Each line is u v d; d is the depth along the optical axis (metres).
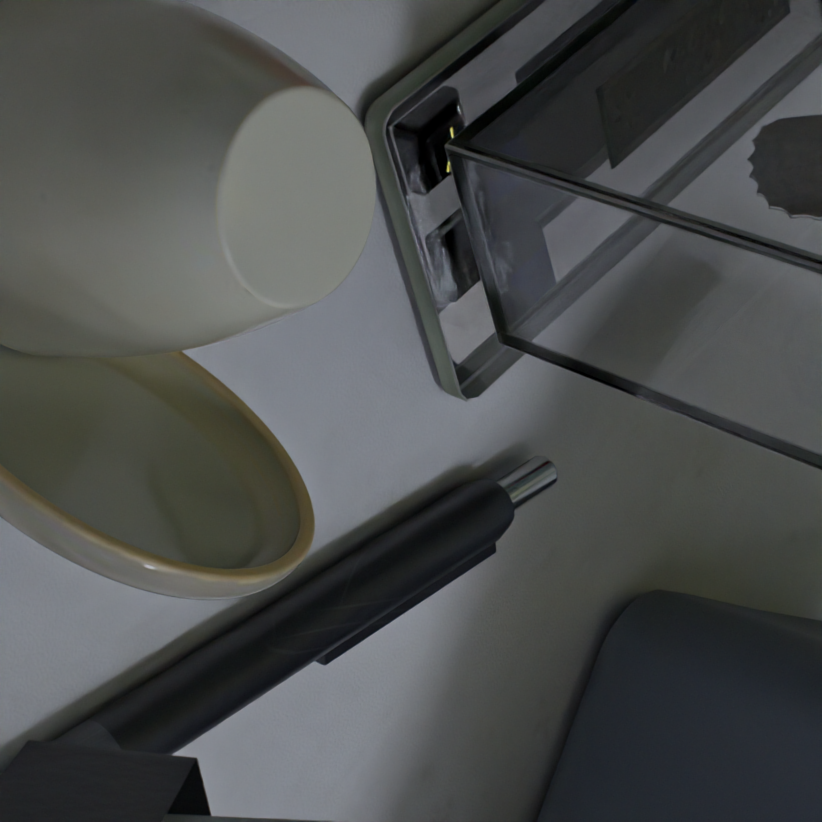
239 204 0.221
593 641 0.376
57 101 0.227
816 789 0.339
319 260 0.231
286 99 0.224
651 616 0.367
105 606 0.287
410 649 0.338
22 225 0.229
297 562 0.240
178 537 0.241
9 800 0.055
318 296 0.232
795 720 0.343
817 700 0.342
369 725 0.337
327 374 0.304
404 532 0.320
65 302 0.233
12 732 0.282
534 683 0.367
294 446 0.304
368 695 0.334
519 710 0.366
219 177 0.219
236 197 0.221
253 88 0.223
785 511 0.410
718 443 0.385
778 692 0.347
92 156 0.224
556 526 0.357
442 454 0.329
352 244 0.235
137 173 0.222
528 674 0.364
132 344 0.238
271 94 0.223
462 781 0.360
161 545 0.237
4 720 0.280
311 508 0.253
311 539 0.247
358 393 0.310
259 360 0.293
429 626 0.340
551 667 0.369
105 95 0.225
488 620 0.351
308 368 0.301
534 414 0.343
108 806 0.055
